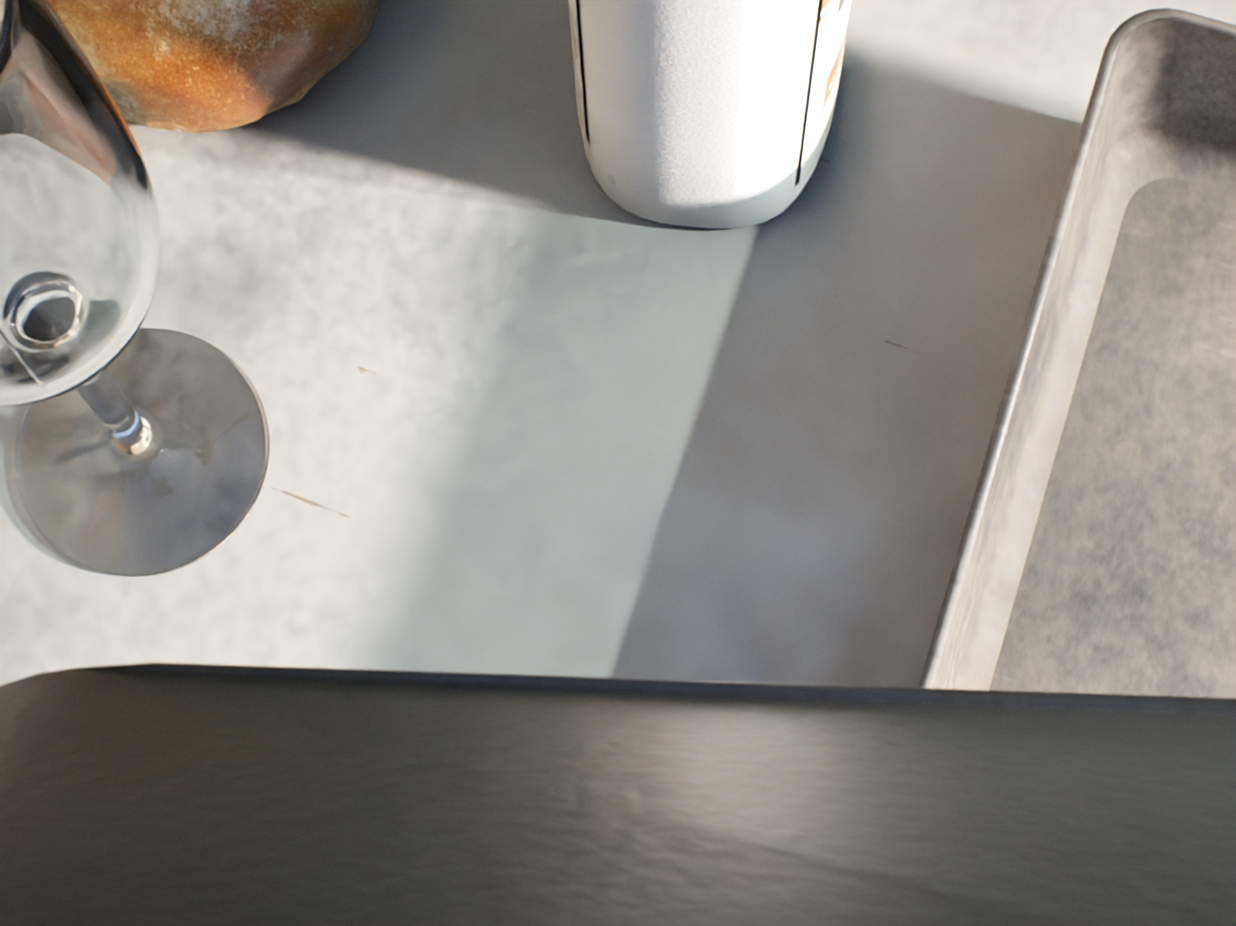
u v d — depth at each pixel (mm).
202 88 551
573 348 562
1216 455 547
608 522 550
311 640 544
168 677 54
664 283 566
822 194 571
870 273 565
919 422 555
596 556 548
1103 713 56
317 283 568
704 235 569
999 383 557
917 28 583
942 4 585
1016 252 566
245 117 565
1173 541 541
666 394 558
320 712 52
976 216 569
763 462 553
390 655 542
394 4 588
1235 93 543
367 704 53
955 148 574
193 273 569
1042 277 511
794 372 559
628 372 560
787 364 560
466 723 52
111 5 542
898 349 560
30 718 51
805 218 570
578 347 562
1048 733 54
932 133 575
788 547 547
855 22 584
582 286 566
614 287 566
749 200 551
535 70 582
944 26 583
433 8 587
